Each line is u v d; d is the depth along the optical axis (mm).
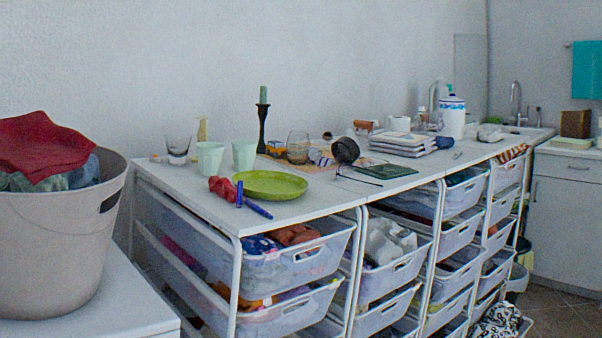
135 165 1326
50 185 766
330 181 1124
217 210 927
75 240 748
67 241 737
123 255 1040
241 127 1700
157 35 1583
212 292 904
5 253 705
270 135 1757
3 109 1339
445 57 2380
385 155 1385
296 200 982
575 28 2069
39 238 712
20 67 1374
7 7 1375
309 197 1000
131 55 1535
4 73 1352
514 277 1524
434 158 1295
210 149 1188
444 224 1313
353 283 952
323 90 1904
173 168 1272
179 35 1620
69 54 1444
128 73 1524
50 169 777
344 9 2006
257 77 1753
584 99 1960
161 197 1183
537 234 1742
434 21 2350
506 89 2487
